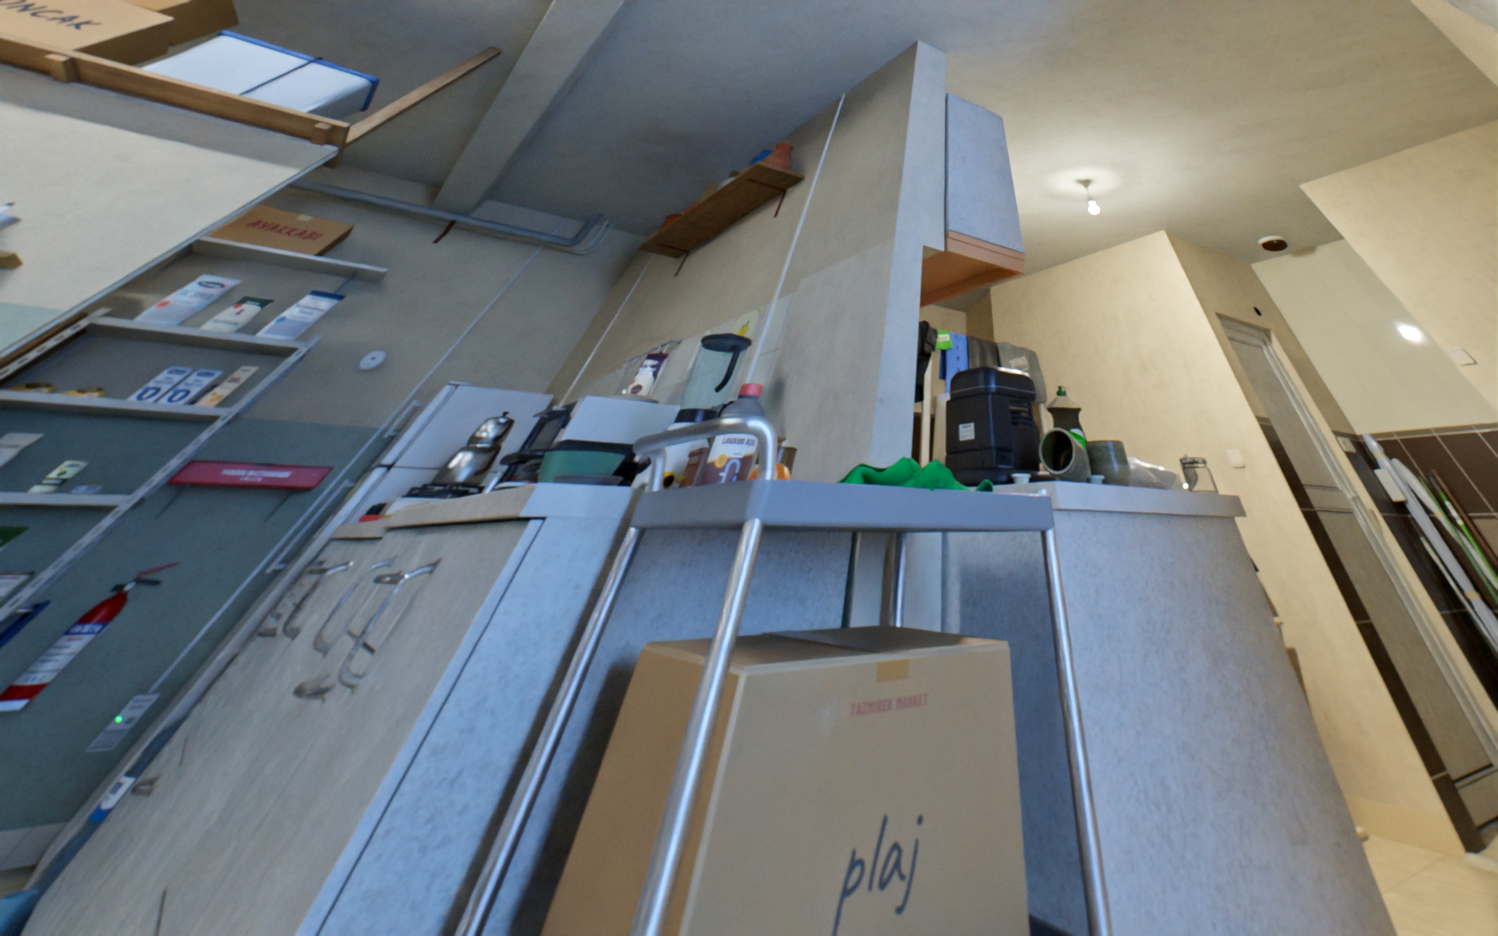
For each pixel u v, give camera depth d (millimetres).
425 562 890
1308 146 3193
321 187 3063
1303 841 685
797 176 2322
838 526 578
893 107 2141
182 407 2213
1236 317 3639
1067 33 2497
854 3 2364
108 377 2319
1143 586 826
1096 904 473
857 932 415
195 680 1779
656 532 740
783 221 2156
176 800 997
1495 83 2726
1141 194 3639
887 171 1759
